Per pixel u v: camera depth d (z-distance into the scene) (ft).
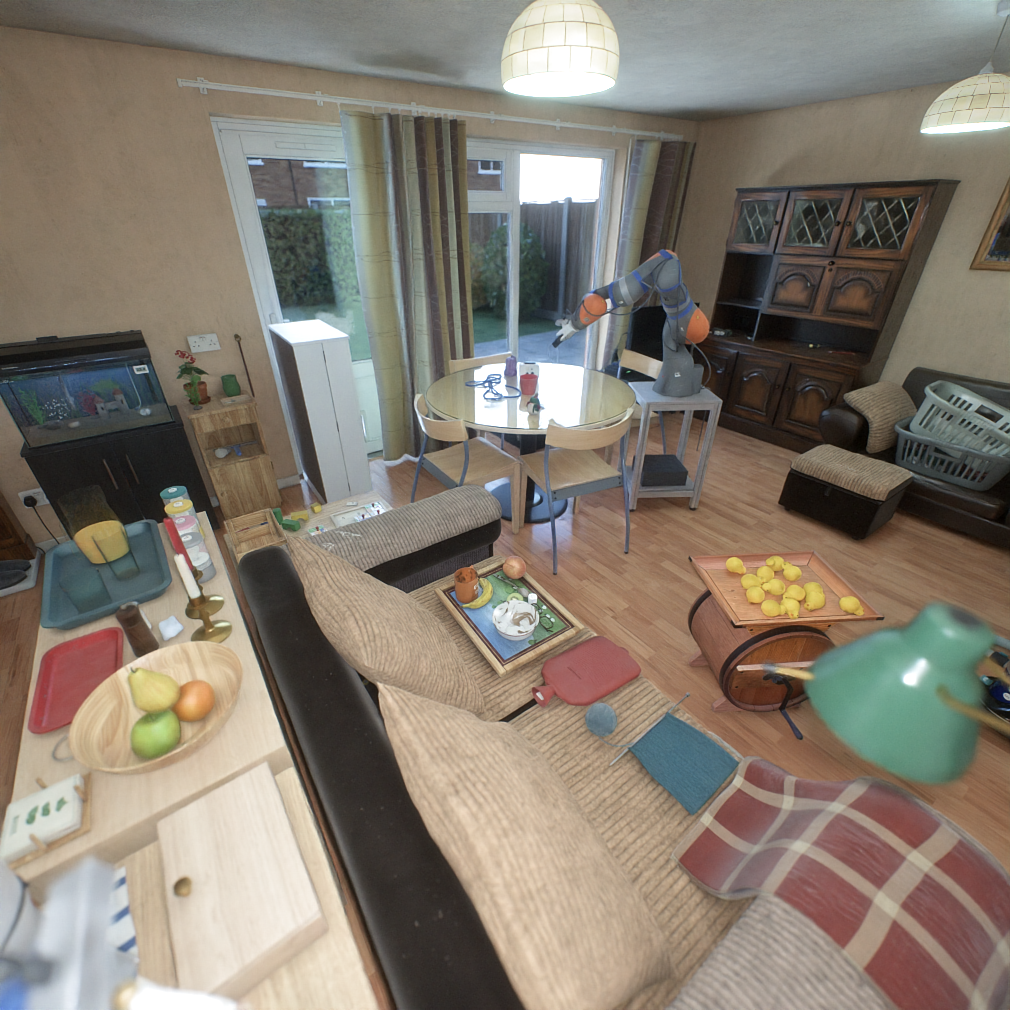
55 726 3.050
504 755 2.985
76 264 7.730
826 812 3.078
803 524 9.699
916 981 2.306
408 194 9.490
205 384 9.029
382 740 3.244
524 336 24.756
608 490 10.951
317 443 9.343
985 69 6.200
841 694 1.468
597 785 3.903
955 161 9.853
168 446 8.502
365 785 2.949
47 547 9.046
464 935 2.341
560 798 3.021
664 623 7.394
